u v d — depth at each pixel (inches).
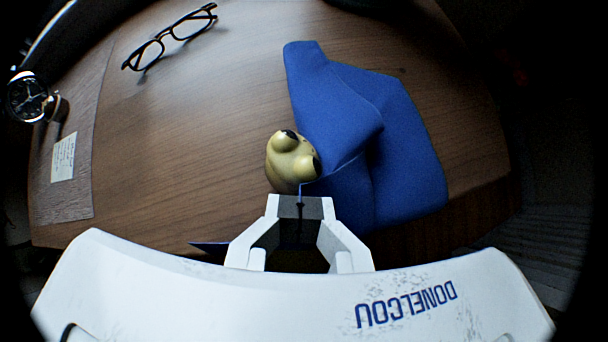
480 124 6.17
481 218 35.50
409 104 5.81
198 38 6.85
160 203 6.09
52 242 5.95
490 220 35.26
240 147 6.24
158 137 6.36
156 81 6.66
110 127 6.53
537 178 28.77
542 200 26.75
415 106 5.80
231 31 6.82
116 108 6.63
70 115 6.83
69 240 5.97
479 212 35.71
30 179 6.62
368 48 6.58
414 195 5.69
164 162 6.26
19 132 9.27
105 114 6.64
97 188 6.23
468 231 35.34
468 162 6.02
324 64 6.28
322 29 6.71
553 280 8.23
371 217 5.19
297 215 3.31
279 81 6.46
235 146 6.25
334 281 1.99
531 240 19.88
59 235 6.01
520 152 34.93
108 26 7.74
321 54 6.42
